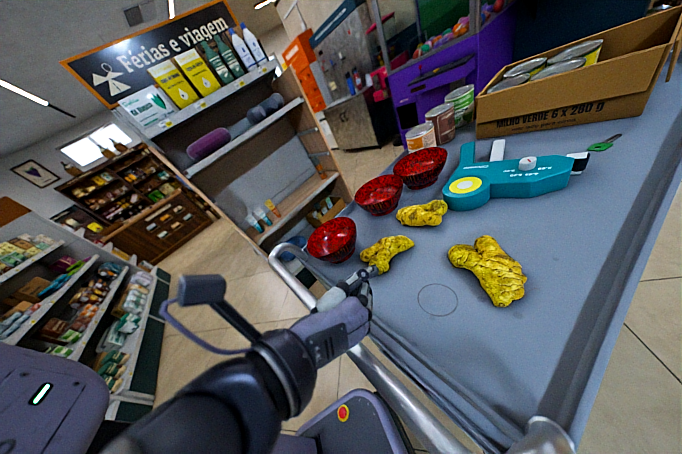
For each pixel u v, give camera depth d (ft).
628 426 2.143
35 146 14.112
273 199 5.482
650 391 2.226
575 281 0.830
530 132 1.583
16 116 10.608
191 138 4.157
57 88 10.385
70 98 11.696
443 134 1.988
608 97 1.244
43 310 5.303
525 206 1.158
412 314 1.013
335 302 0.638
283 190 5.578
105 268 8.206
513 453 0.453
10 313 5.134
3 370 0.570
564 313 0.778
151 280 9.336
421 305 1.024
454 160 1.779
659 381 2.245
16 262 6.074
